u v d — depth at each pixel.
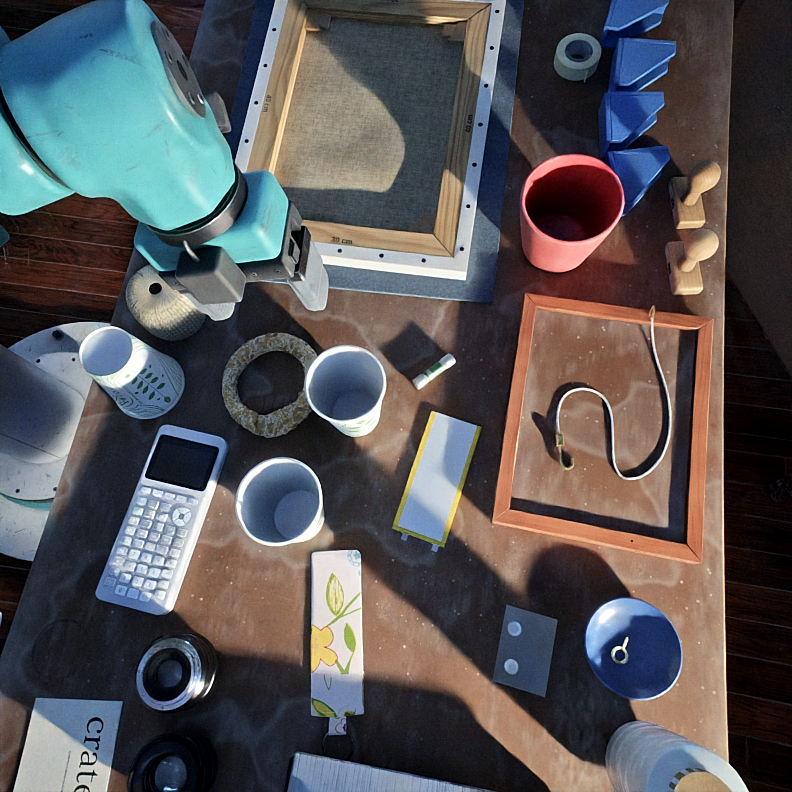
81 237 1.744
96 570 0.721
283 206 0.465
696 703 0.651
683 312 0.777
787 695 1.328
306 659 0.681
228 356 0.791
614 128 0.822
